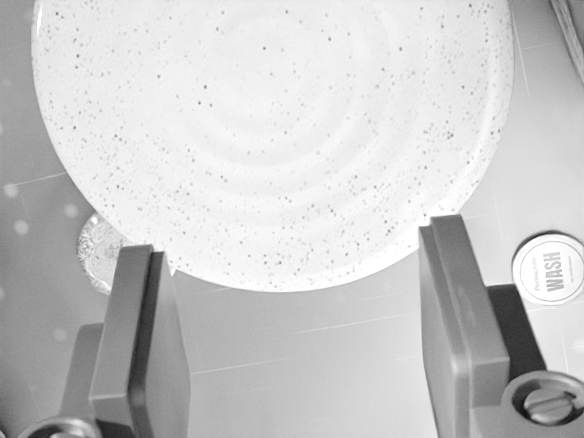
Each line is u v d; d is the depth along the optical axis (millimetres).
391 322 357
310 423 375
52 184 358
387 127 247
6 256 370
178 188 260
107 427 136
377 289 354
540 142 328
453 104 242
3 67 346
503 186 335
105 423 136
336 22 240
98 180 262
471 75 239
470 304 143
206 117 252
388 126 247
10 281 373
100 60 251
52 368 383
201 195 260
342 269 261
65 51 252
